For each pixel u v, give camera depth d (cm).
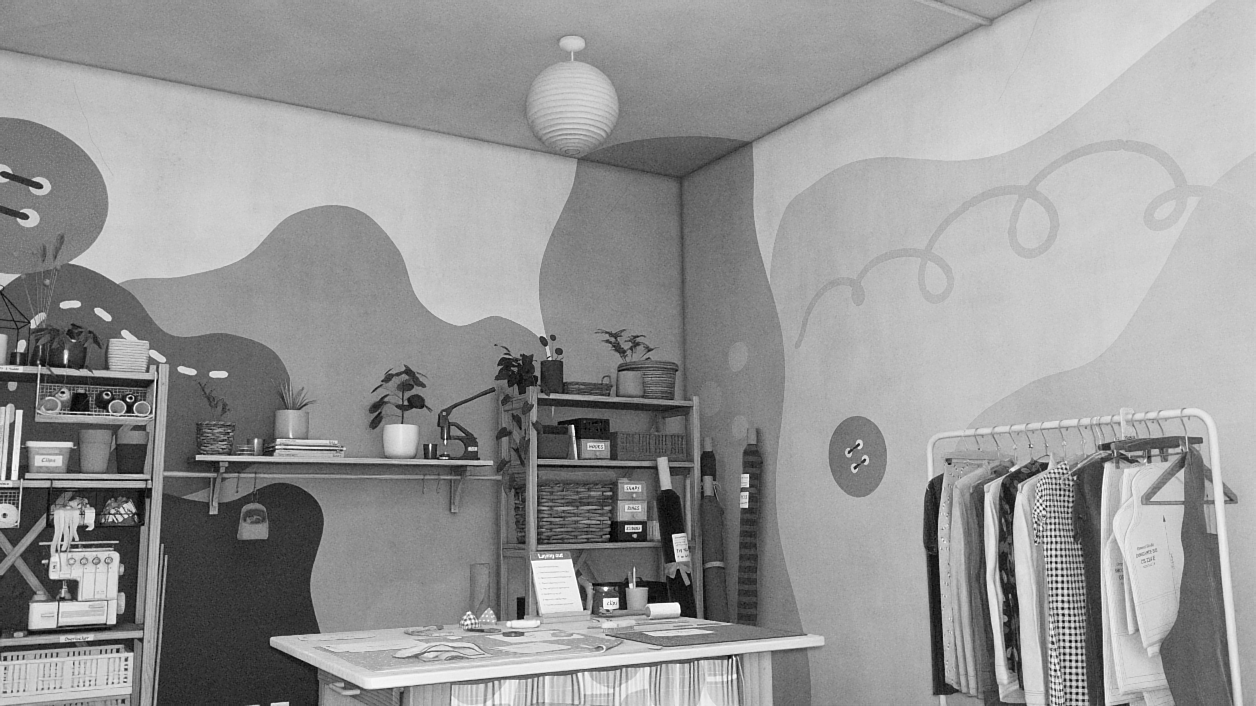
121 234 403.2
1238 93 297.3
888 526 403.4
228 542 408.8
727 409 498.8
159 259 409.2
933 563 328.0
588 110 369.6
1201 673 264.5
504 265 487.7
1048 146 351.5
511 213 493.2
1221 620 267.7
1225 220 298.1
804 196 459.9
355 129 458.3
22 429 377.5
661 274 533.8
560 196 508.5
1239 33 298.2
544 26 376.4
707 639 265.0
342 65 406.9
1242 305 292.4
